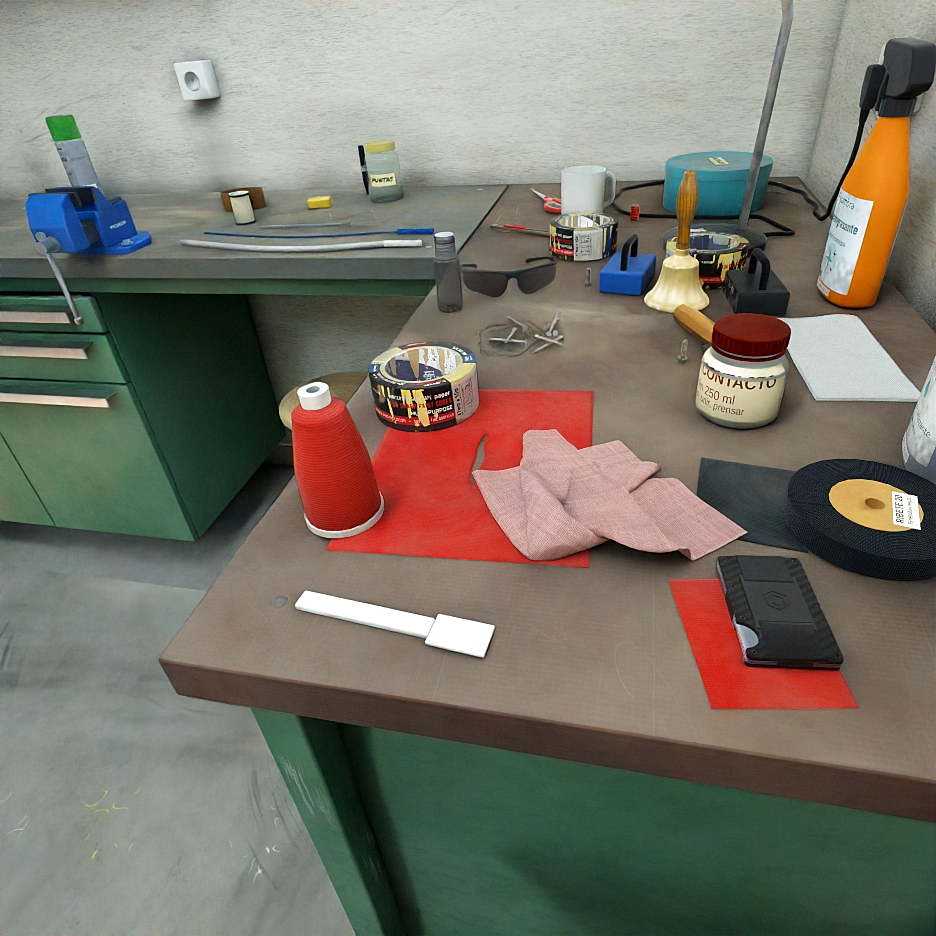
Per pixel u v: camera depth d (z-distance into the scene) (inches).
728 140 53.84
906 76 25.74
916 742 13.11
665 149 55.24
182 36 58.35
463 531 19.44
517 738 14.76
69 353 53.02
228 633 16.81
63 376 56.54
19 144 68.10
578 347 29.49
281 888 43.96
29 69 63.17
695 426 23.36
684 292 31.64
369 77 56.98
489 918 27.90
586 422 24.05
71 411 58.92
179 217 57.14
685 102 52.93
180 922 42.70
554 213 48.68
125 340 54.91
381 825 24.70
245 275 46.10
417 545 19.05
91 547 75.53
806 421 23.11
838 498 18.27
